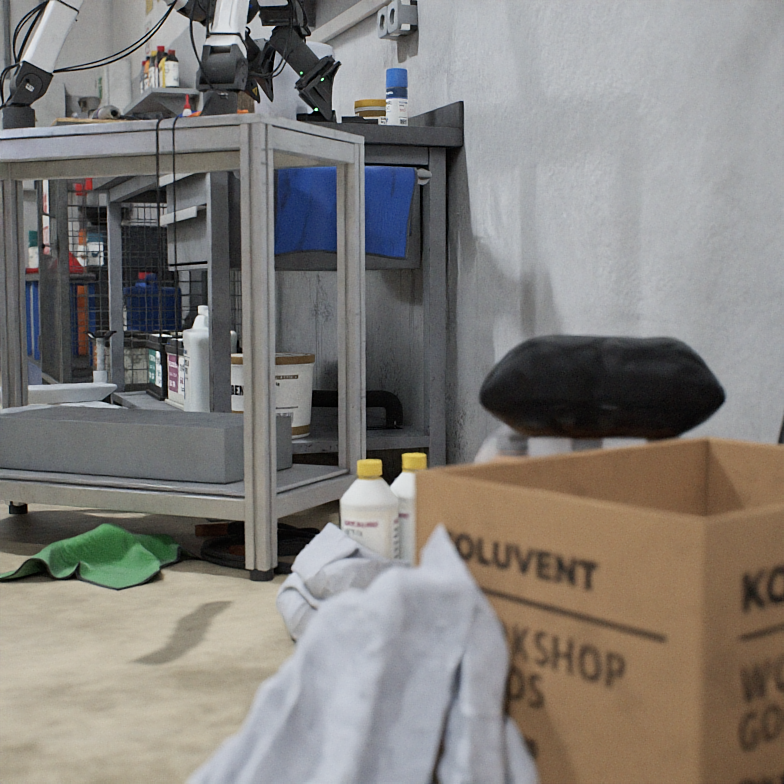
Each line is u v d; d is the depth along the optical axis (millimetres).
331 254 2833
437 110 2952
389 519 1841
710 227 1978
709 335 1989
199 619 1928
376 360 3433
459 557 1134
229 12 2372
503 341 2687
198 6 2666
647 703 974
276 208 2622
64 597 2067
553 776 1057
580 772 1032
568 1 2379
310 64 2725
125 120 4377
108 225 4089
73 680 1630
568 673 1037
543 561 1053
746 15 1877
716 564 934
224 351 2721
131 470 2349
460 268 2887
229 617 1939
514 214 2620
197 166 2561
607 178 2266
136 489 2290
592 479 1318
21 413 2536
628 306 2212
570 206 2396
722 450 1415
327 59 2724
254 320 2144
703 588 927
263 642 1802
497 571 1097
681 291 2058
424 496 1168
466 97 2826
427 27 3025
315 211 2653
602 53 2268
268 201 2137
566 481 1294
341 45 3626
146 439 2330
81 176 2684
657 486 1383
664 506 1392
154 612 1970
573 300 2396
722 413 1964
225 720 1479
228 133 2133
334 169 2669
